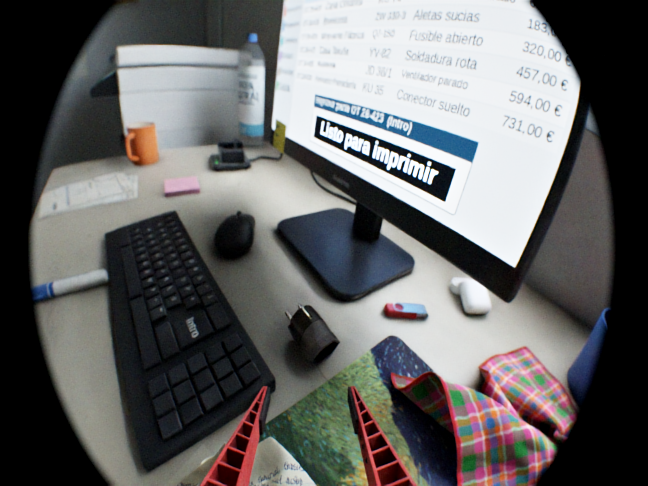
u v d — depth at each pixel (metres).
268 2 0.944
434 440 0.222
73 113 1.296
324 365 0.279
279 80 0.514
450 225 0.268
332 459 0.204
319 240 0.453
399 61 0.289
